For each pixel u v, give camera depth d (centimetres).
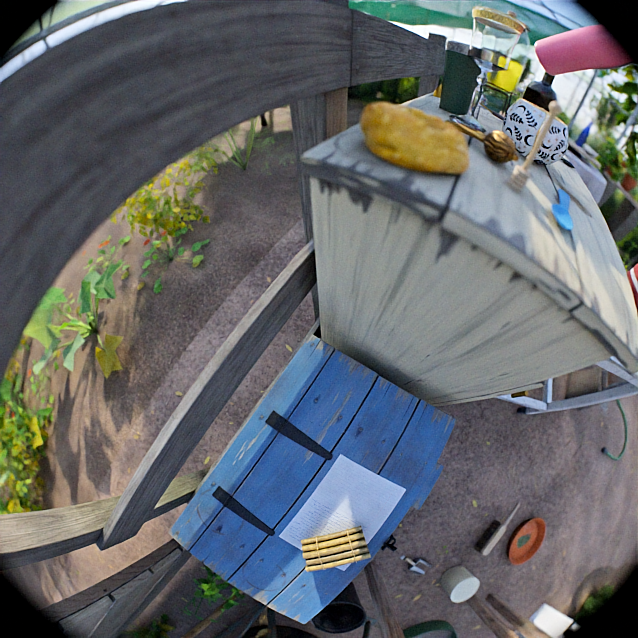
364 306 38.1
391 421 45.7
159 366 99.4
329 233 27.8
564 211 14.6
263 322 39.6
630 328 9.1
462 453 76.4
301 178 39.1
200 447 82.7
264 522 36.5
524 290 16.0
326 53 14.9
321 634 37.7
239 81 11.5
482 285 19.4
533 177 18.9
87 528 16.1
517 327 19.7
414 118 13.1
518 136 19.6
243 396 92.8
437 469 40.0
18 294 6.1
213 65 9.0
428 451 41.9
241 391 93.8
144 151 9.9
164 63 6.5
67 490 61.8
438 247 19.6
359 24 13.6
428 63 34.7
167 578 38.7
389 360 51.7
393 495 38.3
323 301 46.4
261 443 44.7
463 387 39.5
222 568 30.0
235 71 10.6
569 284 11.5
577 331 13.6
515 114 17.8
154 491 29.2
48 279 7.9
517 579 36.5
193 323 109.1
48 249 7.2
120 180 9.6
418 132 13.5
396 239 22.2
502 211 14.8
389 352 47.8
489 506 62.7
